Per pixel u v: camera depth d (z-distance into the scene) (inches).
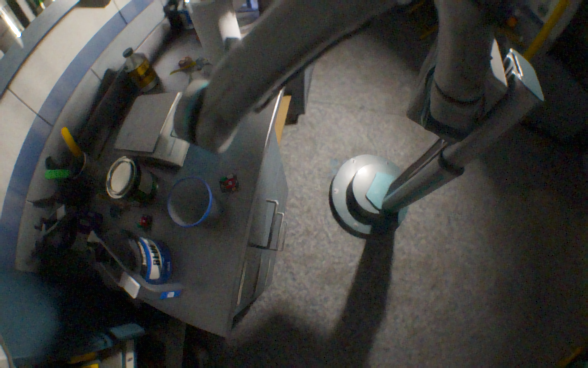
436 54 13.85
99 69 17.45
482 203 49.89
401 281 43.69
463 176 53.84
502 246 43.53
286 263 47.08
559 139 55.12
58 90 12.24
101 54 17.00
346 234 49.39
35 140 10.31
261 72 6.76
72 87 14.12
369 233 47.46
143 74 20.99
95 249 8.65
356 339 38.45
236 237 16.09
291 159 57.82
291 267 46.66
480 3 4.32
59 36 9.94
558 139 55.55
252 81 7.00
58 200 13.44
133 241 11.22
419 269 44.46
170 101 19.16
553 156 54.73
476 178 53.30
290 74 7.97
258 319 41.44
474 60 7.06
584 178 47.30
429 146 30.24
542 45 28.17
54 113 12.38
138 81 21.27
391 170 53.66
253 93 7.36
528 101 10.19
